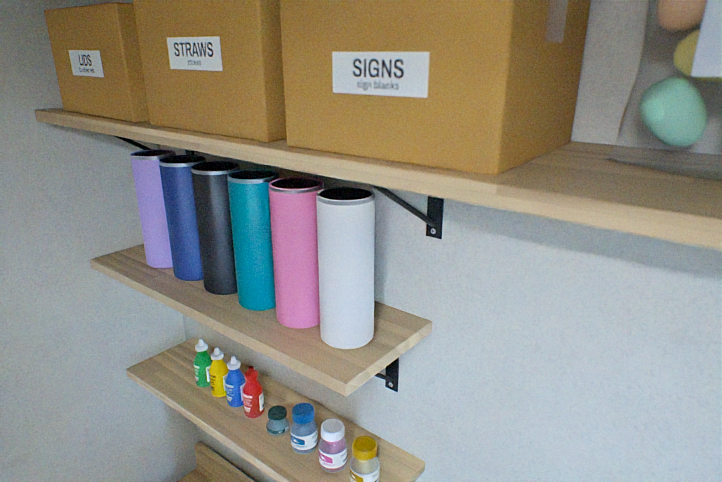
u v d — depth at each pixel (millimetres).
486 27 384
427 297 764
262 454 873
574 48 502
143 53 662
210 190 785
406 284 783
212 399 1010
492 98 396
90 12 710
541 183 391
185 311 819
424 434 844
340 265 649
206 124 620
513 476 754
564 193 363
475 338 731
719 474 577
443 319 757
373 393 894
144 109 721
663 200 346
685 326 558
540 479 726
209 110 609
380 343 709
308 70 494
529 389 698
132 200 1082
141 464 1244
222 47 566
